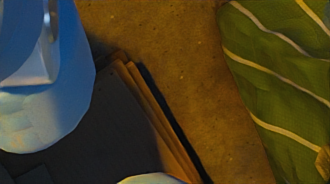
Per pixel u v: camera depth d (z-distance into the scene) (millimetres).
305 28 1029
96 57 1052
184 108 1139
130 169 1057
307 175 1006
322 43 1014
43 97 112
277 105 1034
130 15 1082
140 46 1097
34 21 94
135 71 1051
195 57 1124
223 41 1099
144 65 1106
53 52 107
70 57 112
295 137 1015
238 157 1184
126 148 1047
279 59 979
